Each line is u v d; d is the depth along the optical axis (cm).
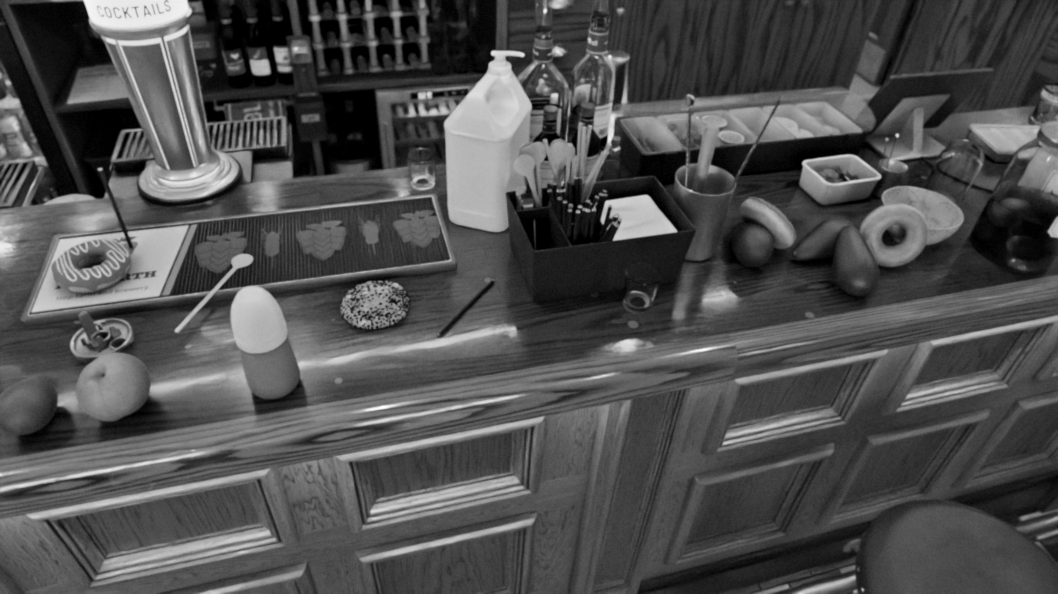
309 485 106.8
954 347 135.7
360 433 86.6
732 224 121.8
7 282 101.6
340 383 89.7
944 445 162.0
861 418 141.4
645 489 130.2
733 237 112.4
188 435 82.4
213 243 108.9
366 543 121.3
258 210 118.5
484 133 104.8
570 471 124.2
